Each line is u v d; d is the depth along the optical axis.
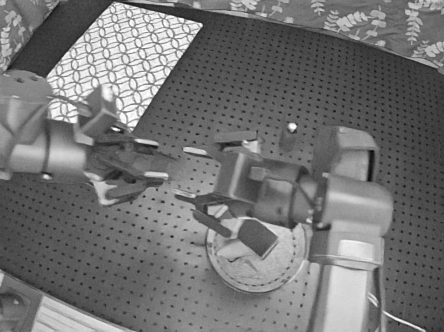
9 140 0.275
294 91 0.897
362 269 0.228
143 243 0.727
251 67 0.937
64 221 0.751
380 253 0.225
